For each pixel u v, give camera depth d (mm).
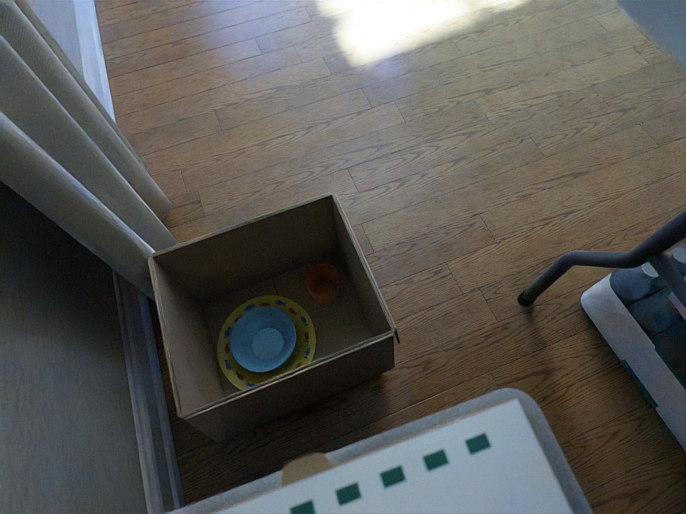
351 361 638
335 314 892
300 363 832
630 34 1261
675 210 990
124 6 1382
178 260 729
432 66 1222
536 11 1319
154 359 853
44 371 546
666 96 1148
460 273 932
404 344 866
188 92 1200
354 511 308
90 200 555
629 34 1262
